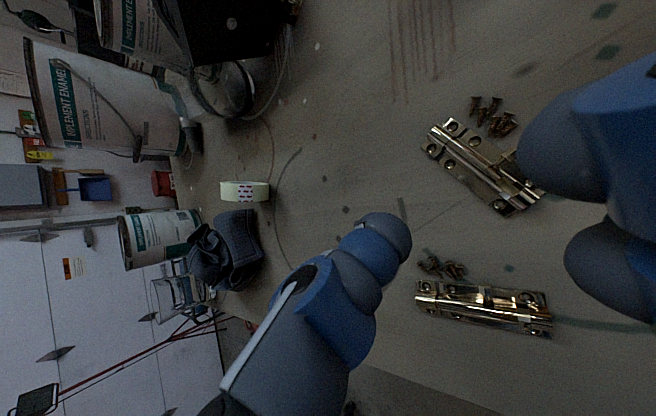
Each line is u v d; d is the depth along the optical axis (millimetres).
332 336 54
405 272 152
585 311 97
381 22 145
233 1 163
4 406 1466
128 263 345
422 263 143
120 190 2184
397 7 137
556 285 102
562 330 102
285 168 231
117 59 1755
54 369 1647
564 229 98
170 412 2105
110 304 1937
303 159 211
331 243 197
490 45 109
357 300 59
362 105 161
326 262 65
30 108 1839
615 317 91
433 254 138
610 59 85
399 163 147
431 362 146
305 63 196
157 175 2168
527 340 111
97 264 1924
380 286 69
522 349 113
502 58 106
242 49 202
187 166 456
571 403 103
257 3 174
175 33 183
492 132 112
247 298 327
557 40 94
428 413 891
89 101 309
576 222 96
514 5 102
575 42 91
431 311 142
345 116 173
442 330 139
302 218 221
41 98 277
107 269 1965
